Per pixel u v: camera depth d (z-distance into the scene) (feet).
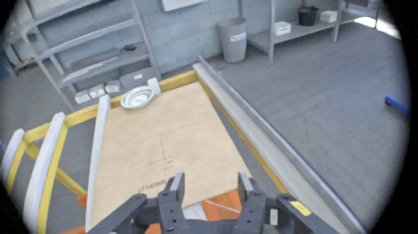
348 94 5.369
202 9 7.619
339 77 6.081
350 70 6.269
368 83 5.559
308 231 0.290
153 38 7.603
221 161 1.089
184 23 7.696
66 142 6.084
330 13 8.423
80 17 6.223
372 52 6.937
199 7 7.531
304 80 6.310
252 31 9.005
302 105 5.408
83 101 6.992
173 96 1.708
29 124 7.527
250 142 1.259
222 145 1.177
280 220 0.381
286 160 1.031
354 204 3.094
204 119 1.393
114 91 7.093
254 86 6.568
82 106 6.779
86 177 4.792
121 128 1.490
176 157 1.171
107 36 6.932
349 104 5.053
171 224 0.296
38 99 9.365
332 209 0.770
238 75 7.321
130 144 1.332
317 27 8.232
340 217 0.726
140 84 7.208
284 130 4.836
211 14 7.865
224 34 7.494
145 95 1.755
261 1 8.270
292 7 8.978
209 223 0.326
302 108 5.315
